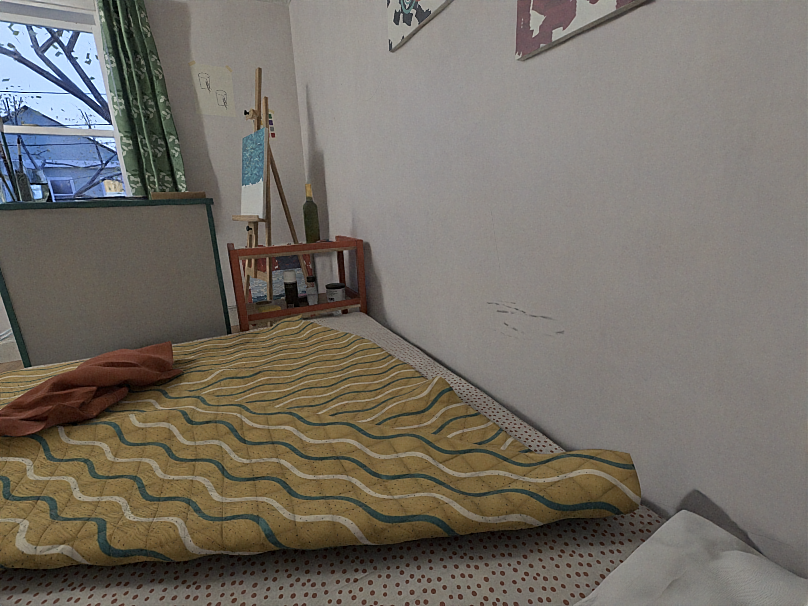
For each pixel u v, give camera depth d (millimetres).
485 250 1021
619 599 386
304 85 2443
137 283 1406
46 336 1317
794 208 466
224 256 2658
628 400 705
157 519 545
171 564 525
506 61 854
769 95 471
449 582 486
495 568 506
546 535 553
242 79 2478
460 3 966
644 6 584
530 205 853
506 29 841
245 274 2548
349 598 474
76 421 814
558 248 800
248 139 2274
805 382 480
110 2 2030
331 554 535
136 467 680
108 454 720
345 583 493
